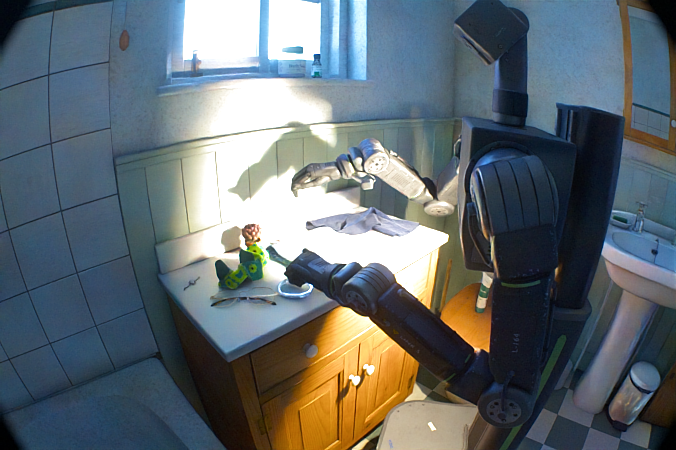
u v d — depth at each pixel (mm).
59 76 488
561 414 1181
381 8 1100
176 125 752
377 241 992
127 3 518
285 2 999
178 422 647
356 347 885
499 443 672
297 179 865
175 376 914
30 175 504
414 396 1417
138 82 644
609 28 920
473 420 995
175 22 734
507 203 350
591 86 1100
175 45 763
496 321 418
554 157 420
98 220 661
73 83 520
